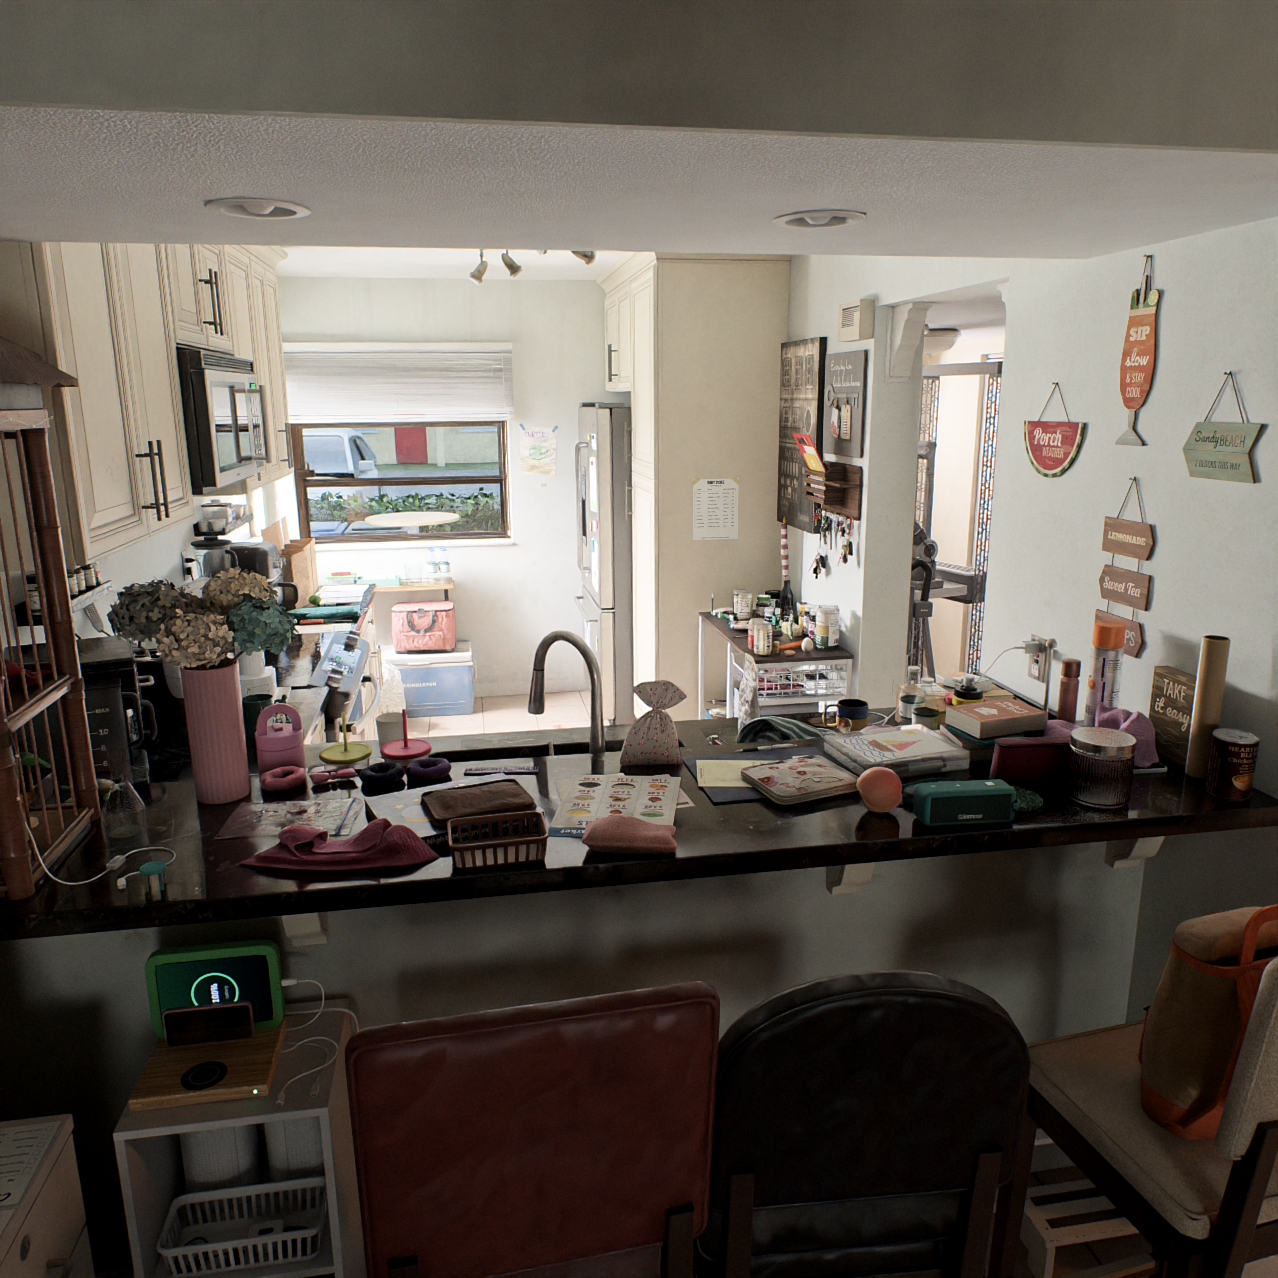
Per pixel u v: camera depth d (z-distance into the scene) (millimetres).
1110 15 1216
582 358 5808
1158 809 1795
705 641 4707
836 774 1901
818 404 4036
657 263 4289
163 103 1066
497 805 1743
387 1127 971
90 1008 1879
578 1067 1002
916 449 3652
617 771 1999
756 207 1657
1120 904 2236
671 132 1184
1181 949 1400
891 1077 1125
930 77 1196
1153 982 2210
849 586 3872
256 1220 1807
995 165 1367
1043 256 2272
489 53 1109
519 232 1887
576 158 1308
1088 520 2363
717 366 4423
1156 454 2121
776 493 4602
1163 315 2080
